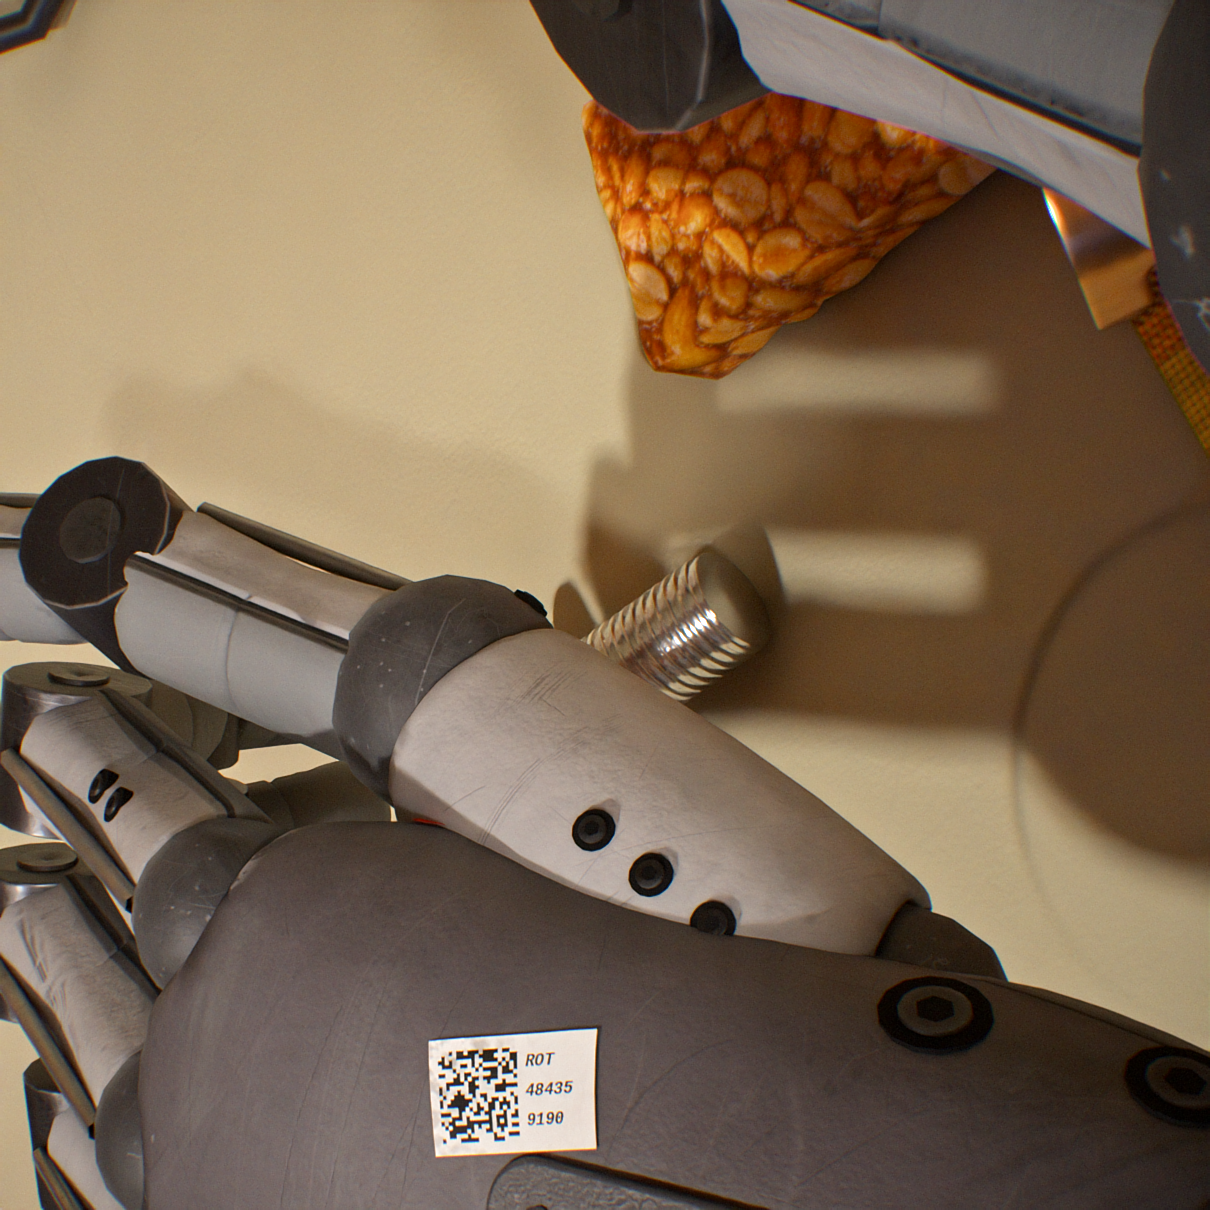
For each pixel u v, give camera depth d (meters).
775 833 0.203
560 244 0.392
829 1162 0.181
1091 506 0.312
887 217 0.323
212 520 0.251
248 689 0.239
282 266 0.452
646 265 0.355
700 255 0.346
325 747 0.237
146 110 0.489
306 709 0.235
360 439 0.433
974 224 0.327
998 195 0.324
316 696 0.233
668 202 0.351
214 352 0.469
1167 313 0.300
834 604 0.346
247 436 0.460
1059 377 0.316
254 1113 0.208
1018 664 0.321
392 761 0.225
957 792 0.328
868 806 0.340
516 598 0.233
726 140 0.341
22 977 0.266
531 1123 0.193
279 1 0.454
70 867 0.281
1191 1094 0.179
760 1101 0.185
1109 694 0.309
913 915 0.203
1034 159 0.083
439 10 0.417
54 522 0.252
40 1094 0.277
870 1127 0.181
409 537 0.421
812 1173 0.182
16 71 0.531
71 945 0.262
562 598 0.391
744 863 0.201
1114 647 0.309
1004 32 0.076
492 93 0.405
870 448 0.341
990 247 0.325
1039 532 0.318
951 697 0.329
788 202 0.331
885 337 0.339
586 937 0.198
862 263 0.335
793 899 0.199
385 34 0.428
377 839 0.213
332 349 0.439
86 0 0.508
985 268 0.325
